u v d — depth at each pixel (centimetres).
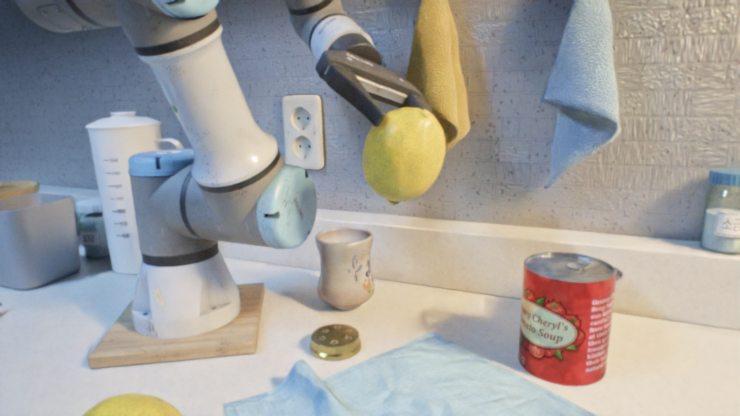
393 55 72.2
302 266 80.4
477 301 66.6
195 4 36.3
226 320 58.4
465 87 67.4
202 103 41.8
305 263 80.0
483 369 50.2
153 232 54.2
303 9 56.1
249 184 46.3
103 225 87.0
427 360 52.2
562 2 61.6
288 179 48.7
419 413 43.6
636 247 59.6
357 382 48.6
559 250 62.9
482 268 67.8
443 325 60.1
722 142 58.1
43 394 47.8
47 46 102.2
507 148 68.6
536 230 67.7
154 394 47.5
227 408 44.7
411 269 72.3
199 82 40.7
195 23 38.1
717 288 56.5
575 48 56.3
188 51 38.6
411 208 76.7
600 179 64.6
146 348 53.1
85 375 51.0
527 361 49.6
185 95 41.2
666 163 61.0
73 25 40.7
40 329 61.4
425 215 76.0
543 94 64.5
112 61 95.5
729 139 57.7
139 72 93.3
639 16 58.6
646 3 58.0
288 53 79.2
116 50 94.4
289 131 81.4
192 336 55.5
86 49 97.7
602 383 47.5
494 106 68.0
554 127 65.4
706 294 57.1
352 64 47.4
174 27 37.3
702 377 47.9
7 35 106.7
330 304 63.6
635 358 51.6
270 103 82.8
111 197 76.3
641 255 59.1
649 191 62.5
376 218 76.1
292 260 81.0
